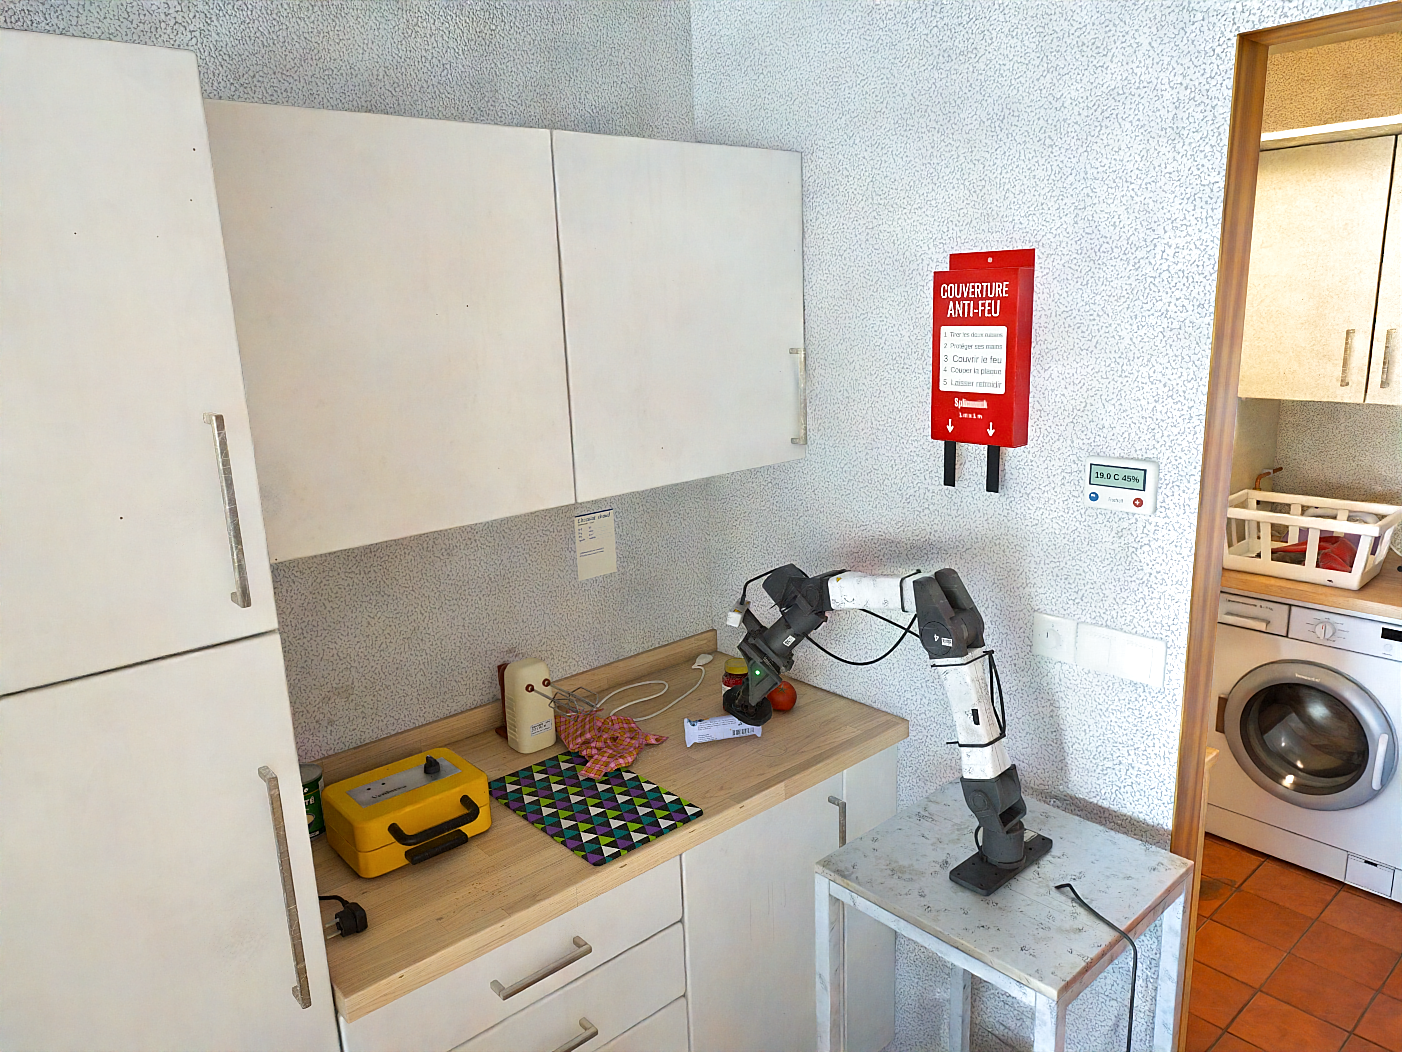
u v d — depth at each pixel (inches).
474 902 58.07
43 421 39.09
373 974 52.17
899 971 86.46
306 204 53.78
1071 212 62.44
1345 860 113.39
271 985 48.90
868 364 76.91
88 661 41.42
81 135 38.50
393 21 68.18
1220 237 55.99
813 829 75.86
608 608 88.48
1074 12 60.04
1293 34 53.59
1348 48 117.81
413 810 61.29
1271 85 124.54
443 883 60.09
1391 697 106.79
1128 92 58.50
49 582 40.06
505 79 74.29
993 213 66.53
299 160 53.20
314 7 64.68
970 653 59.84
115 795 42.89
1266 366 116.45
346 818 60.37
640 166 67.85
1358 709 107.75
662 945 66.81
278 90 64.01
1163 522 61.58
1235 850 122.40
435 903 58.12
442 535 76.56
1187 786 65.06
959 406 69.00
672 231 70.51
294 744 47.86
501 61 73.86
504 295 62.50
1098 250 61.58
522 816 67.31
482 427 62.88
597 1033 61.90
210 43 61.04
